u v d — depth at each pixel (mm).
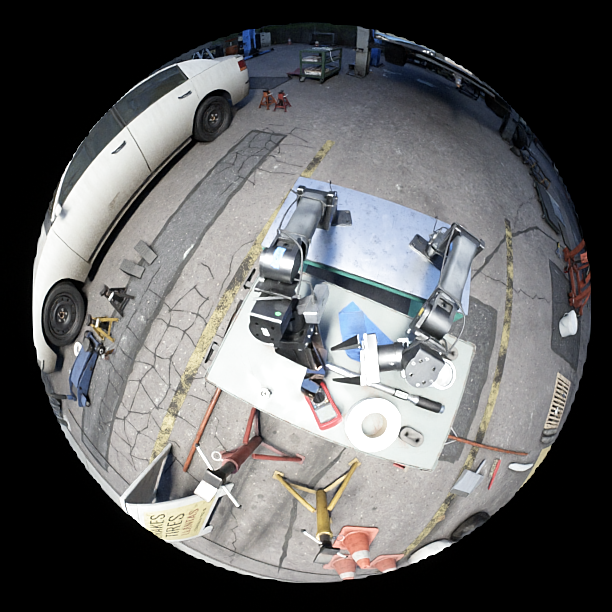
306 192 517
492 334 1534
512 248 1802
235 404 1402
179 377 1447
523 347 1489
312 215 472
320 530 692
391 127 2348
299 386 692
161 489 1147
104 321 1530
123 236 1841
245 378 698
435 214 1883
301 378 700
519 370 1428
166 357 1489
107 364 1448
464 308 822
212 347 744
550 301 1623
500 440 1252
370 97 2669
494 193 2046
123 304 1556
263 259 401
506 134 2534
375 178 2006
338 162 2073
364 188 1958
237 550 985
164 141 1638
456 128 2511
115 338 1521
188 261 1728
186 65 1172
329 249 897
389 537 1045
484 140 2497
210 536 1023
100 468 1087
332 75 3041
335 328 748
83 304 1502
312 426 653
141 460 1216
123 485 1083
